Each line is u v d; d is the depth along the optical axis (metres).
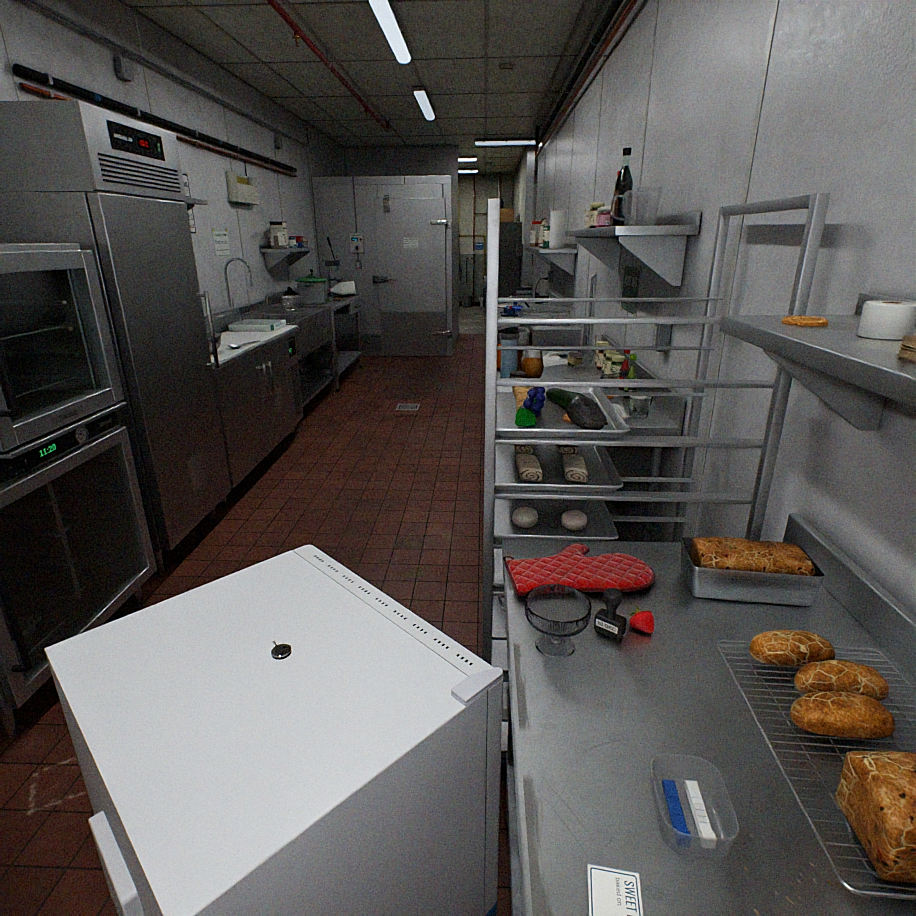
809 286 1.175
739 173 1.651
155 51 3.915
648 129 2.579
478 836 1.145
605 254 3.082
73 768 1.807
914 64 0.988
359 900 0.923
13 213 2.252
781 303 1.408
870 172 1.093
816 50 1.279
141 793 0.850
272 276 6.081
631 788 0.741
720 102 1.793
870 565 1.078
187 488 2.892
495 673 1.059
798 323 0.982
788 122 1.390
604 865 0.651
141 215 2.487
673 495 1.397
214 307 4.510
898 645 0.955
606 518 1.558
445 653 1.130
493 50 4.485
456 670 1.083
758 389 1.519
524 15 3.791
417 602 2.605
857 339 0.846
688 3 2.094
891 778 0.633
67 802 1.699
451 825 1.063
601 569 1.176
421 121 7.152
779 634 0.930
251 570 1.417
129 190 2.403
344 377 6.875
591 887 0.627
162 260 2.650
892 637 0.968
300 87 5.532
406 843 0.976
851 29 1.159
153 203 2.576
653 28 2.528
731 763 0.775
